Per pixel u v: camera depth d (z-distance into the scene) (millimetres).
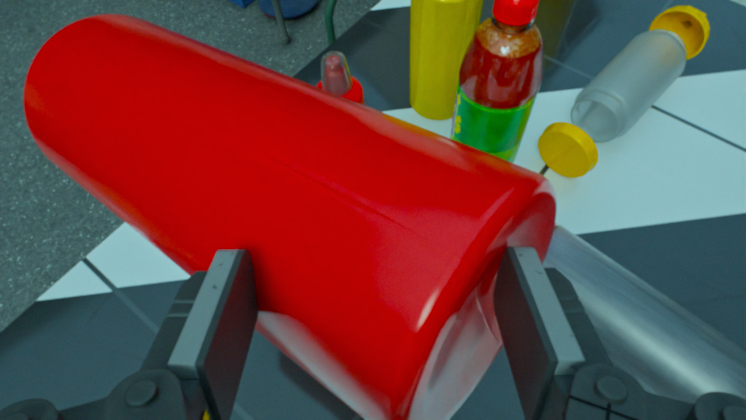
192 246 138
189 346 89
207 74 155
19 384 391
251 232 122
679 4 579
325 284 109
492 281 124
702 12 522
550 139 440
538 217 124
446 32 406
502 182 109
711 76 519
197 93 148
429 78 456
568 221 441
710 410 76
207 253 134
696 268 413
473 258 98
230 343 102
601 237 431
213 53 172
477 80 360
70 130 173
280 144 126
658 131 486
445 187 108
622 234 432
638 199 449
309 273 111
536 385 93
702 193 449
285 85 150
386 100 524
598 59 539
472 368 145
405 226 103
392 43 567
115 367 395
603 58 540
